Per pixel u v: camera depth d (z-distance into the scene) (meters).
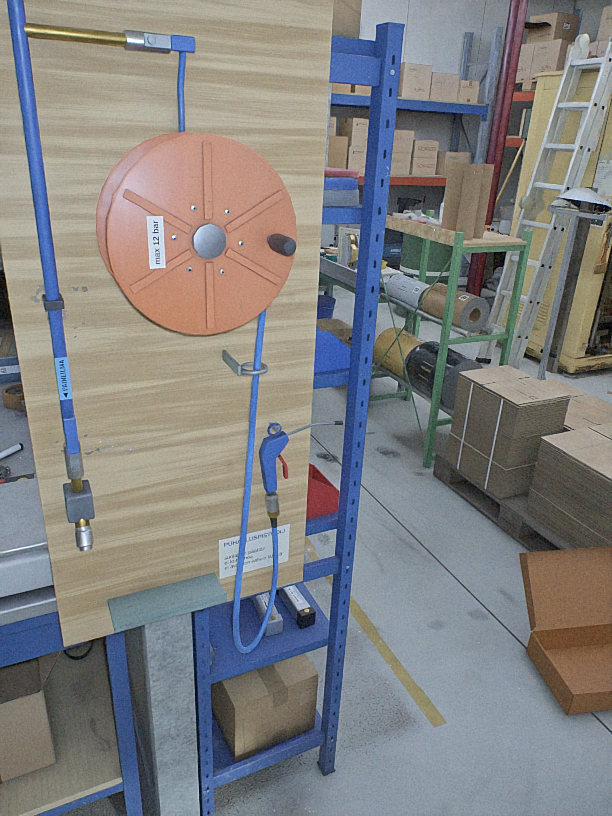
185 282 0.877
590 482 2.519
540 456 2.750
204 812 1.627
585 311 4.749
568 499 2.645
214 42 0.896
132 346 1.022
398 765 1.835
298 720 1.748
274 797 1.729
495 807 1.732
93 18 0.822
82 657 1.871
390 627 2.351
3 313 2.903
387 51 1.038
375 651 2.238
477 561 2.746
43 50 0.813
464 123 8.291
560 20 6.754
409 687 2.097
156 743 1.433
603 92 4.221
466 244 3.007
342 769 1.815
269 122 0.975
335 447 3.687
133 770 1.541
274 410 1.193
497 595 2.545
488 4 7.773
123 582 1.198
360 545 2.814
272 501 1.243
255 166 0.855
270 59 0.939
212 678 1.501
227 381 1.124
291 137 0.999
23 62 0.772
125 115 0.884
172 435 1.119
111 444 1.074
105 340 0.998
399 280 3.810
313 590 2.522
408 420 4.089
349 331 4.646
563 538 2.688
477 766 1.843
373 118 1.099
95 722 1.675
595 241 4.571
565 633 2.260
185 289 0.881
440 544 2.849
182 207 0.835
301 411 1.221
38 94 0.829
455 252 3.008
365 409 1.323
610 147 4.354
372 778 1.794
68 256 0.925
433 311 3.472
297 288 1.111
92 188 0.903
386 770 1.818
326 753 1.760
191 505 1.196
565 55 6.749
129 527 1.156
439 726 1.963
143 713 1.629
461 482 3.333
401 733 1.934
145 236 0.829
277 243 0.854
